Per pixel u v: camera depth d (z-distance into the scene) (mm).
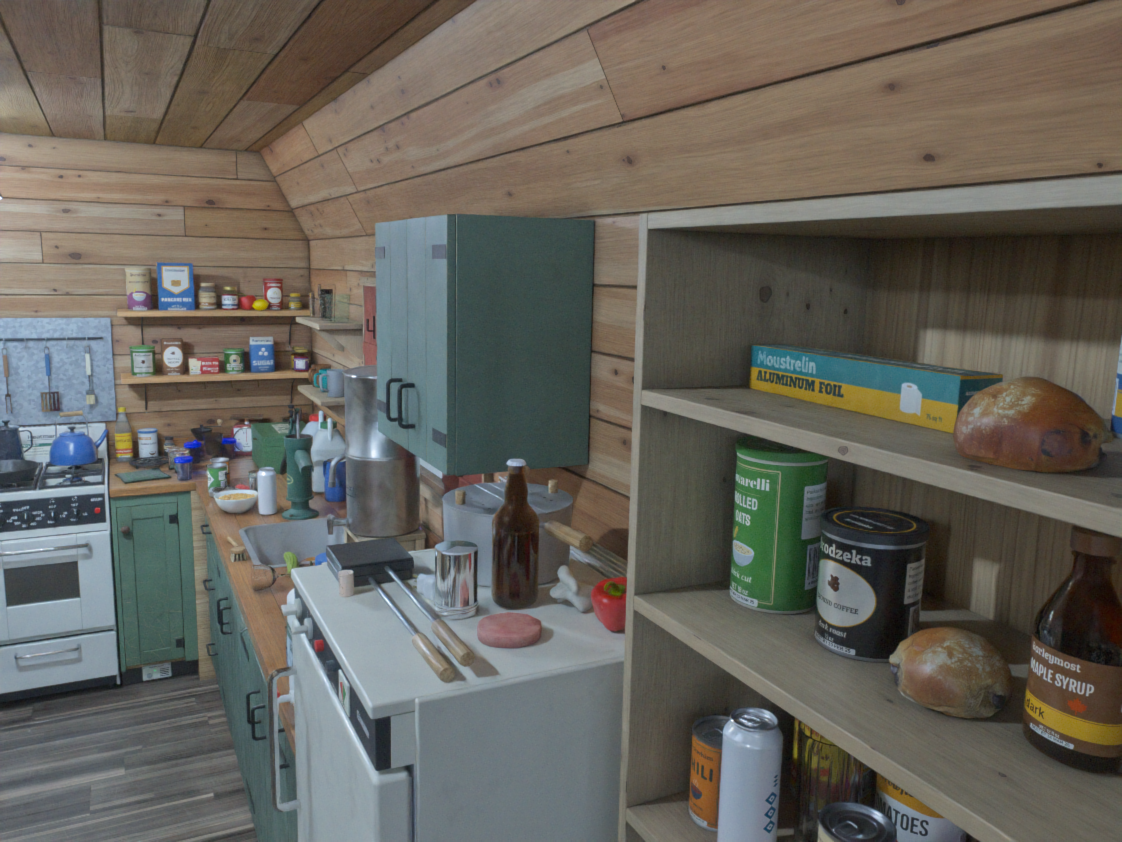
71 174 3970
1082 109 880
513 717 1179
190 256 4240
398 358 2035
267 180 4340
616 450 1814
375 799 1111
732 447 1108
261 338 4324
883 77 1055
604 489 1864
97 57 2338
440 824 1155
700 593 1086
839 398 921
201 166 4200
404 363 1995
